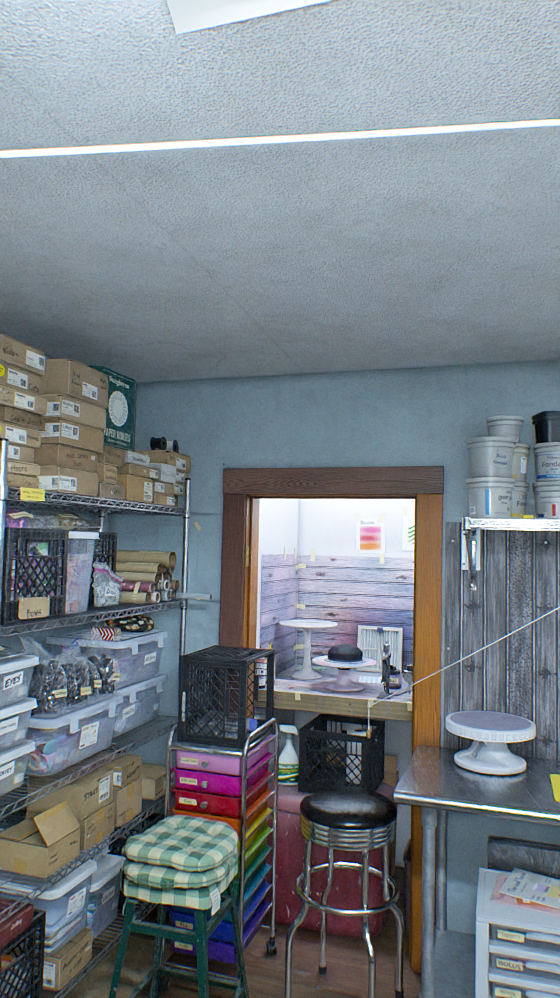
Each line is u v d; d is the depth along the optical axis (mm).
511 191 1507
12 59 1127
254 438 3223
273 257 1884
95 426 2448
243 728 2672
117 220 1687
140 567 2894
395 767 3777
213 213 1640
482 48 1078
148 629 3016
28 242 1824
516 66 1117
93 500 2440
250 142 477
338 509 4004
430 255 1847
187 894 2266
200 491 3289
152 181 1500
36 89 1201
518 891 2420
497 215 1617
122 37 1072
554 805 2229
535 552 2813
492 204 1566
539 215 1613
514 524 2665
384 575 3896
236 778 2633
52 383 2305
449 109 1230
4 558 2033
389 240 1763
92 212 1648
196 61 1122
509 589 2834
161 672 3289
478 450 2580
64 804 2380
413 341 2624
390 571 3888
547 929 2222
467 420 2933
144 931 2316
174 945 2677
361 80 1159
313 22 1033
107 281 2086
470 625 2871
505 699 2812
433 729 2876
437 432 2968
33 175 1486
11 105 1248
